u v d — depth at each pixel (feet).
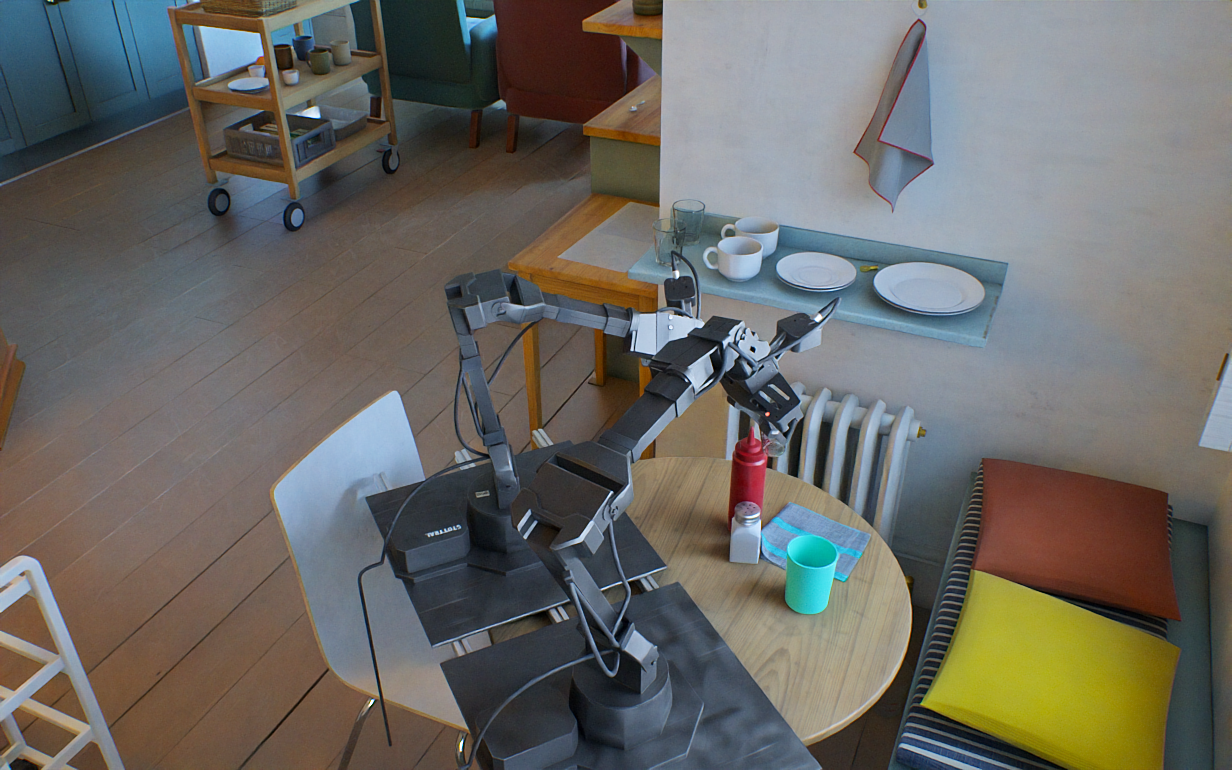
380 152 17.465
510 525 5.338
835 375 7.871
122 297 13.204
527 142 17.819
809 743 4.604
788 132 7.059
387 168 16.443
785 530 5.714
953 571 6.617
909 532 8.324
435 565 5.351
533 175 16.556
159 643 8.297
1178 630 6.427
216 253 14.258
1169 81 5.975
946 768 5.452
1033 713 5.293
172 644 8.287
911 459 7.971
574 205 15.545
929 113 6.514
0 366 11.171
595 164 10.269
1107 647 5.625
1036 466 7.040
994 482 6.938
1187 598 6.656
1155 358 6.813
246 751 7.428
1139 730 5.250
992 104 6.432
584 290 8.992
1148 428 7.073
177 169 16.883
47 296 13.243
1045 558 6.317
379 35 15.423
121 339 12.321
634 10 7.751
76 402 11.202
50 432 10.739
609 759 4.357
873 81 6.657
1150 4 5.822
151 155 17.427
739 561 5.512
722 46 6.945
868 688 4.810
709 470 6.193
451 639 4.966
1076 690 5.366
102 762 7.360
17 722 7.658
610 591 5.351
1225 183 6.123
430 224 15.010
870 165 6.837
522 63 16.383
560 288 9.087
